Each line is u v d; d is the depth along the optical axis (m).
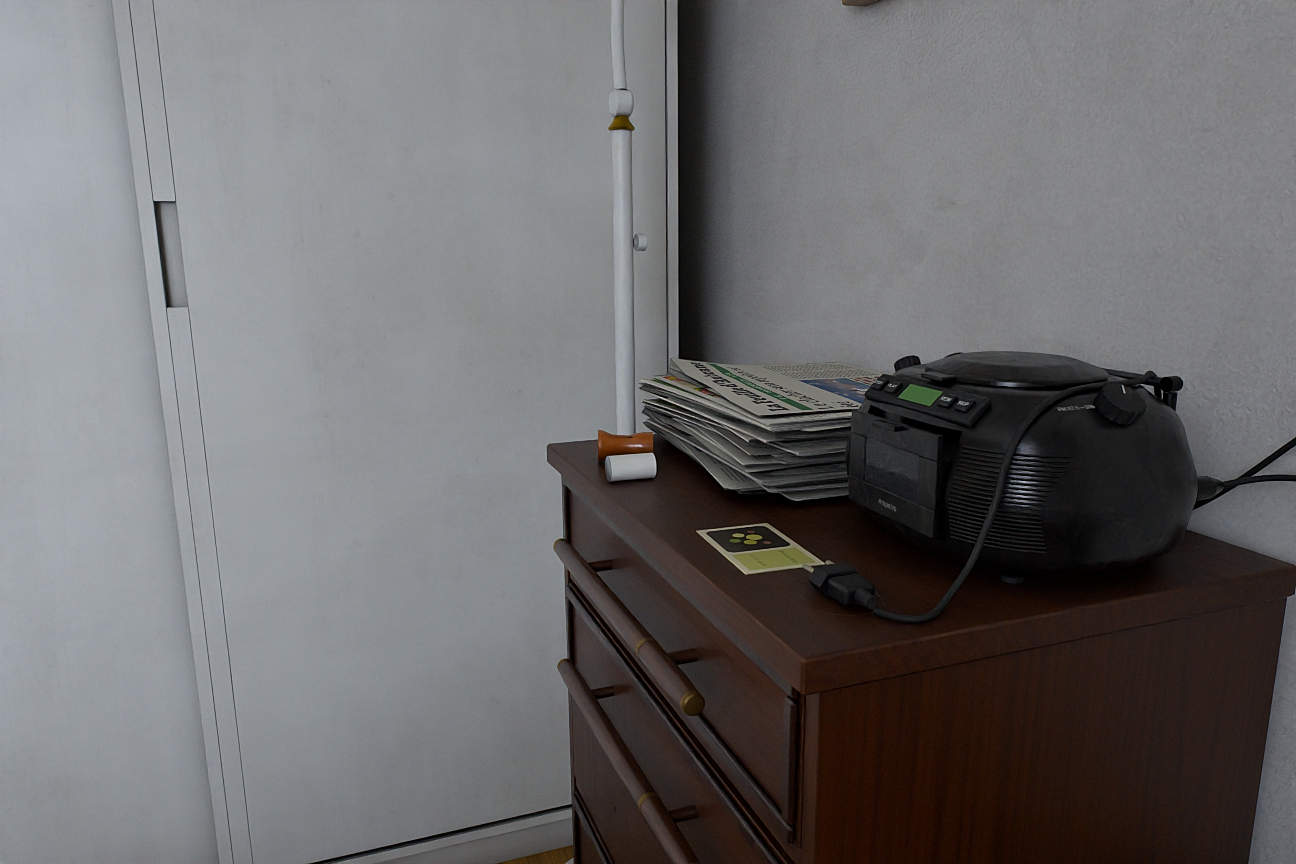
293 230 1.269
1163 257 0.799
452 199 1.335
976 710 0.599
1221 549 0.713
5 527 1.238
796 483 0.835
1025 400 0.634
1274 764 0.742
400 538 1.406
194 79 1.193
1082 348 0.891
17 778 1.304
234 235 1.245
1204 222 0.760
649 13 1.383
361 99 1.267
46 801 1.323
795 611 0.604
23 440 1.225
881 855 0.595
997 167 0.979
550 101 1.357
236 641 1.350
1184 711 0.672
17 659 1.274
